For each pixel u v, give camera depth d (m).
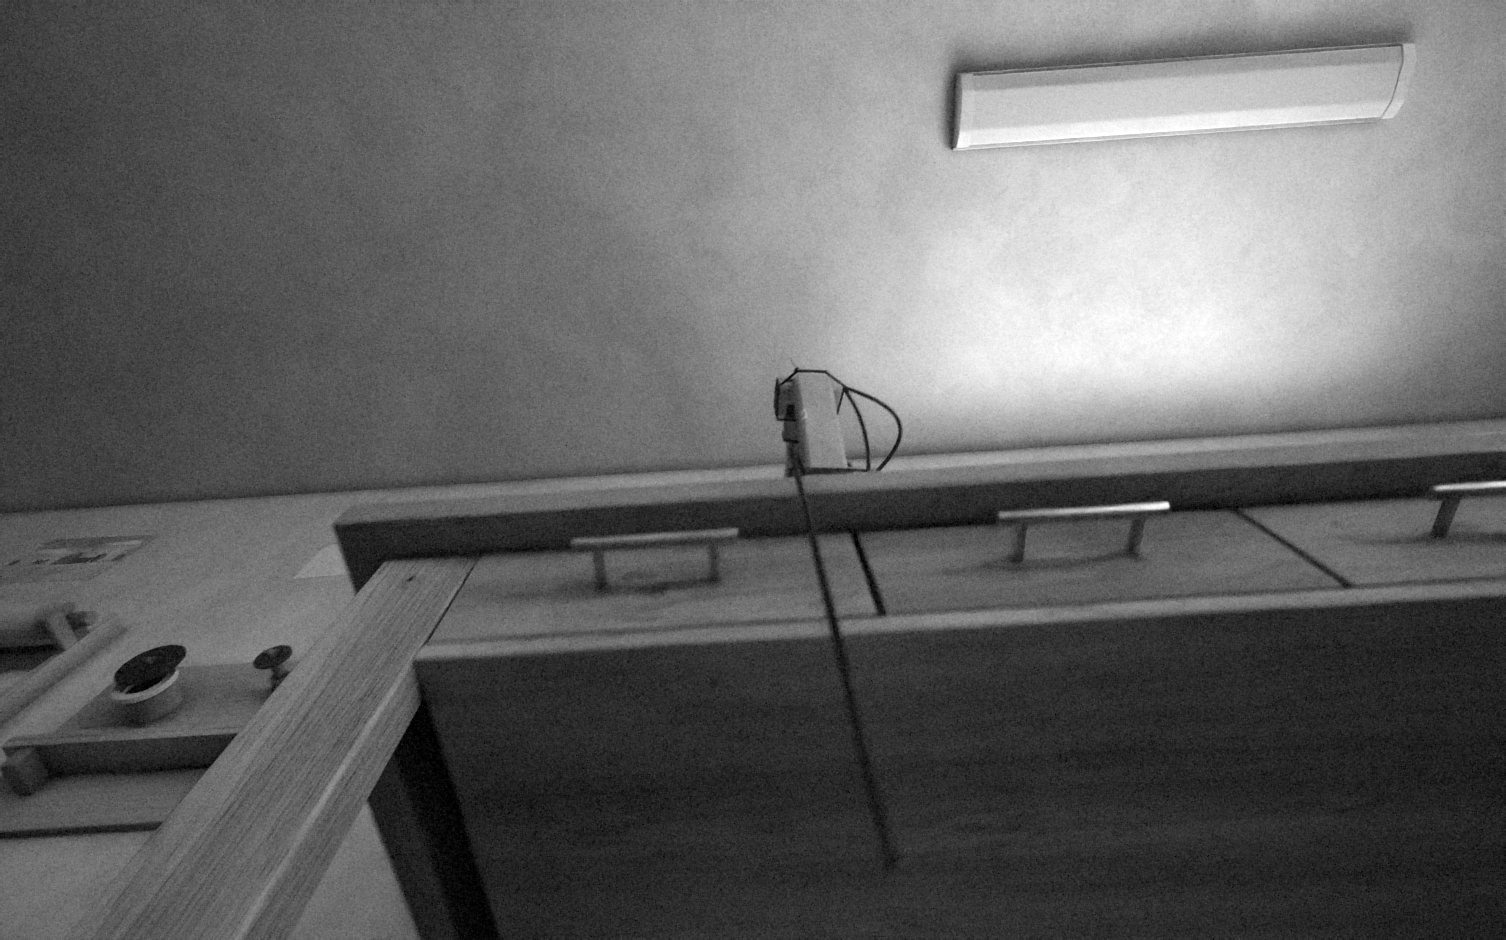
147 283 2.060
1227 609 0.485
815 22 1.815
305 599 1.736
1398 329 2.168
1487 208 2.026
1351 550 0.542
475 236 2.019
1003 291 2.104
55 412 2.218
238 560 1.945
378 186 1.961
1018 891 0.601
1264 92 1.840
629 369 2.186
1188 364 2.205
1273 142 1.947
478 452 2.294
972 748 0.532
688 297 2.098
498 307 2.103
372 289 2.076
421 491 2.303
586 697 0.507
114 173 1.938
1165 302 2.124
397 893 0.998
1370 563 0.524
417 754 0.590
